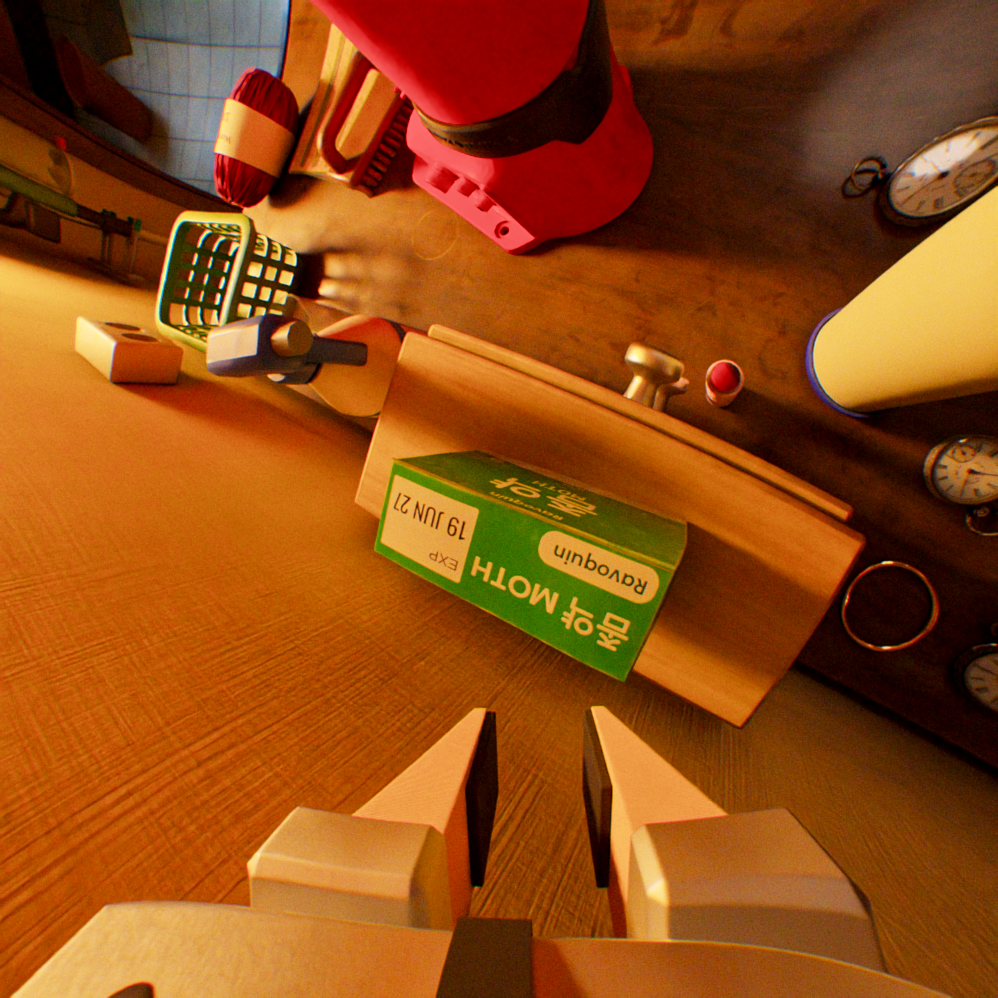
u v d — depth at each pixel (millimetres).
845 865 143
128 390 325
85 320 345
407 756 137
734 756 187
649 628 123
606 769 67
